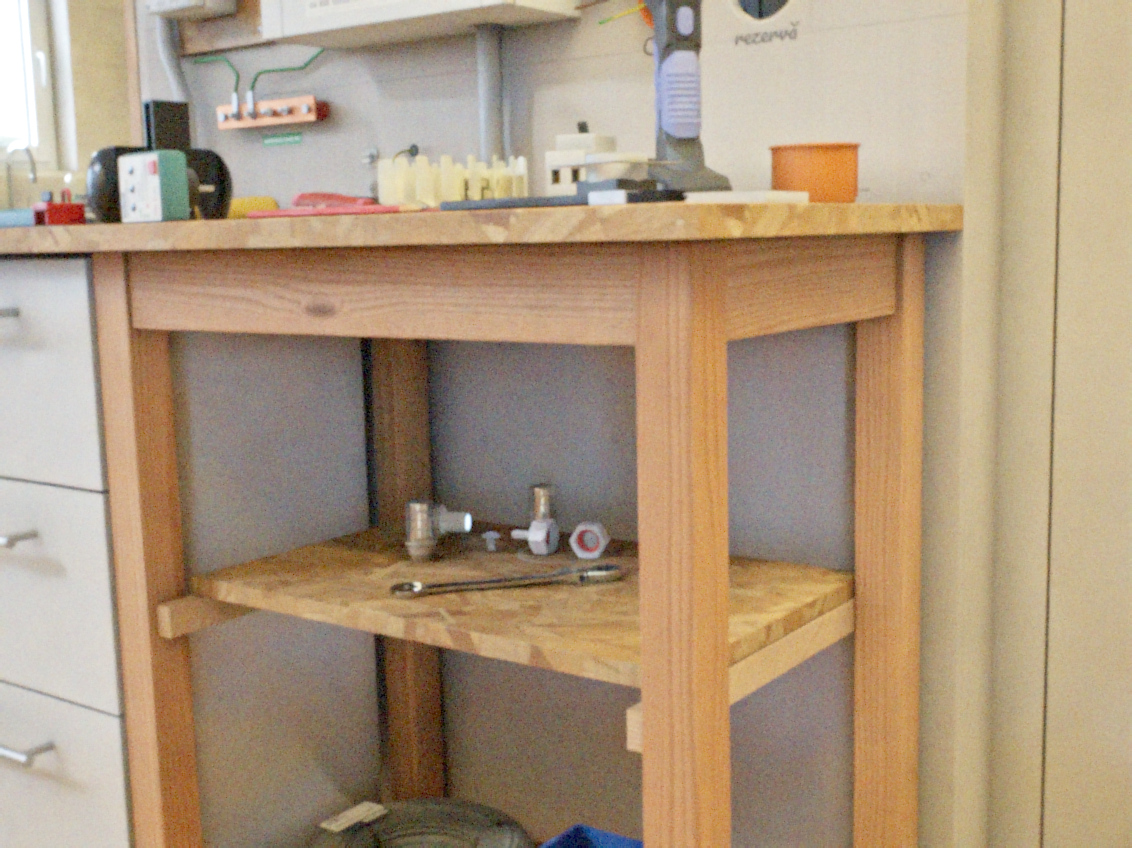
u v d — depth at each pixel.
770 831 1.360
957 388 1.188
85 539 1.275
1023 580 1.277
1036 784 1.295
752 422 1.312
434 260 0.989
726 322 0.914
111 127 5.347
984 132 1.192
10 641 1.376
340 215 1.006
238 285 1.118
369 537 1.424
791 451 1.291
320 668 1.491
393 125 1.534
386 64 1.528
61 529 1.297
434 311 0.996
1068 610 1.256
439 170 1.158
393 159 1.497
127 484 1.234
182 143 1.280
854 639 1.278
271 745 1.439
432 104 1.496
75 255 1.259
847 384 1.248
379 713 1.671
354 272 1.039
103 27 5.290
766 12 1.357
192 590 1.341
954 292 1.178
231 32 1.653
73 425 1.263
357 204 1.173
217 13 1.635
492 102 1.403
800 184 1.031
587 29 1.365
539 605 1.148
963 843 1.267
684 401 0.873
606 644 1.034
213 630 1.365
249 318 1.116
